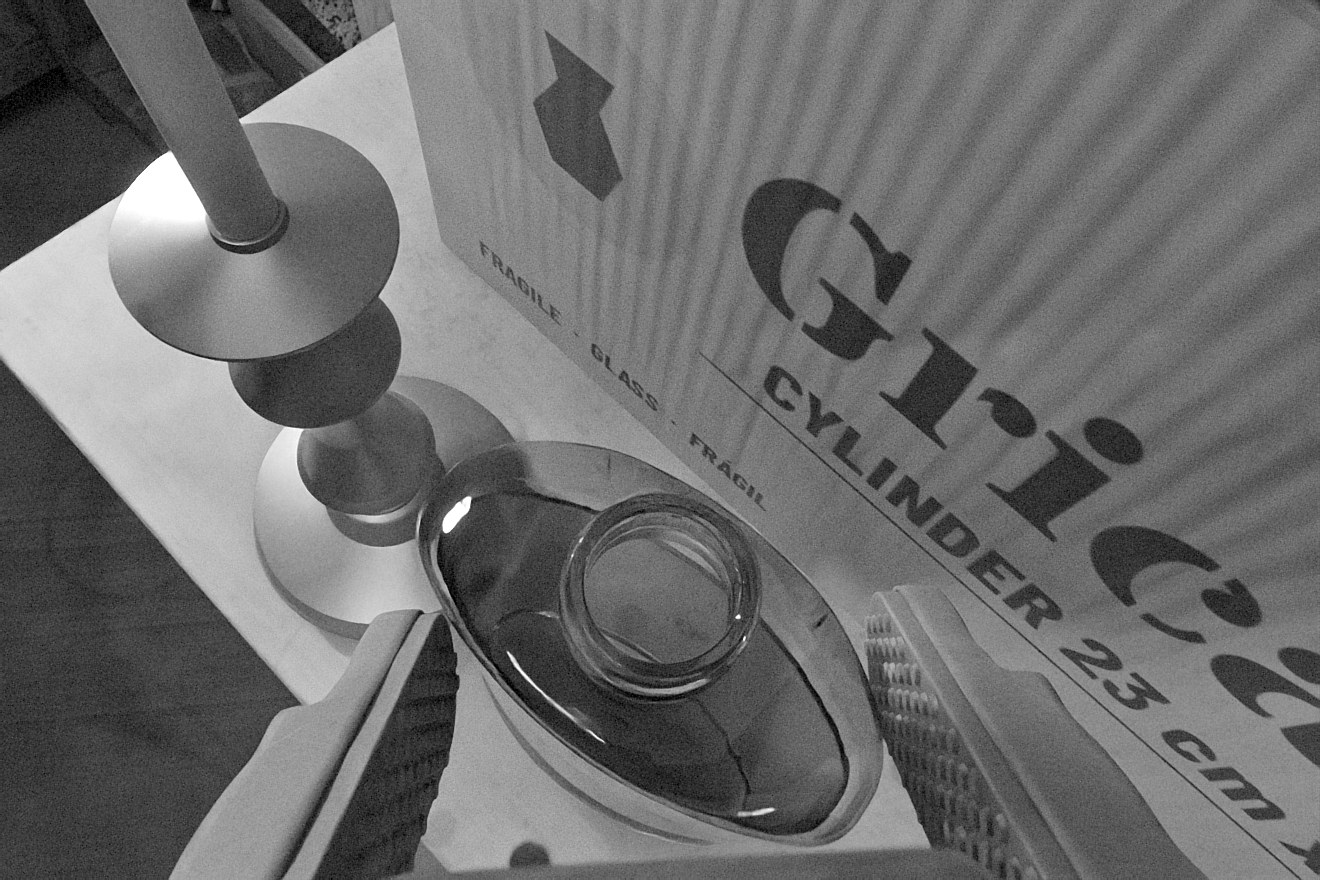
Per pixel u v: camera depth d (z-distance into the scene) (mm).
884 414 223
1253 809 225
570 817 294
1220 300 138
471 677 307
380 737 124
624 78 206
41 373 332
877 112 161
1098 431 175
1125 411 167
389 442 260
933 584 264
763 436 278
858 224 184
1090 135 135
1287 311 132
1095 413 173
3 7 1291
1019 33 132
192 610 1156
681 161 212
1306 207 121
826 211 188
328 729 124
